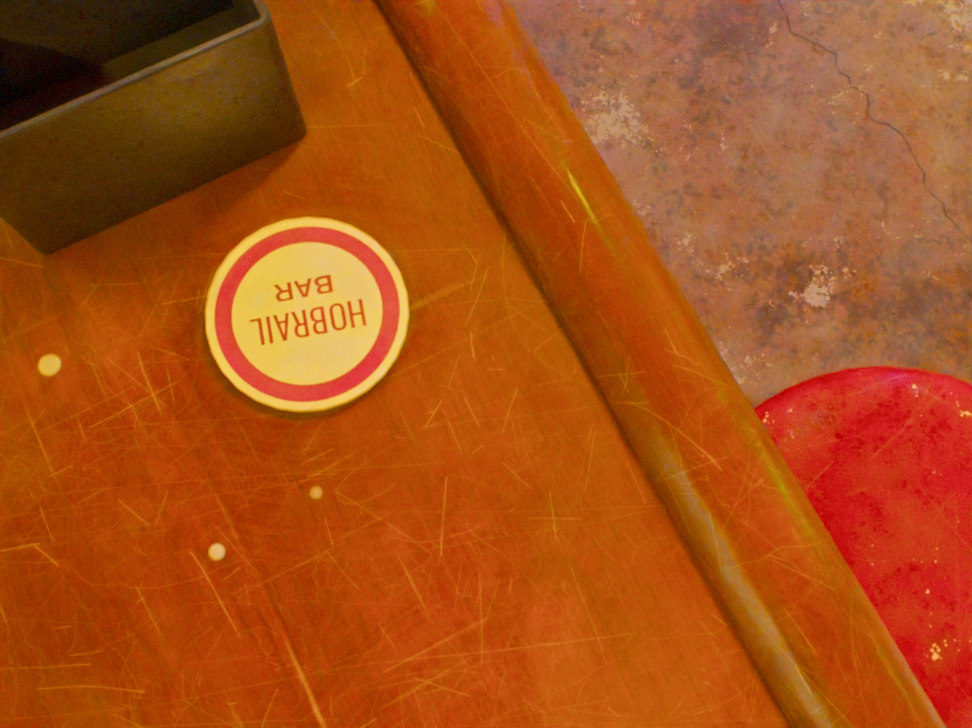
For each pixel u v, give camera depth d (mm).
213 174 506
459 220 510
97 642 455
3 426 480
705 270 1646
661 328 472
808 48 1754
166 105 440
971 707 757
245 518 470
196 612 459
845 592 446
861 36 1762
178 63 420
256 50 436
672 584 465
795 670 439
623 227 489
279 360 485
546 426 483
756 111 1722
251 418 483
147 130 449
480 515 472
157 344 491
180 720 447
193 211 510
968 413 818
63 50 502
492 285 501
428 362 491
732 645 458
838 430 812
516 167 497
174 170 487
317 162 517
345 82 529
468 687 452
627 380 472
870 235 1665
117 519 469
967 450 808
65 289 498
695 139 1707
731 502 452
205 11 526
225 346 487
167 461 477
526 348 493
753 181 1688
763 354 1611
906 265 1652
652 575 466
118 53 523
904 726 428
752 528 448
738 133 1711
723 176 1690
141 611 459
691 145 1704
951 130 1717
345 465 477
